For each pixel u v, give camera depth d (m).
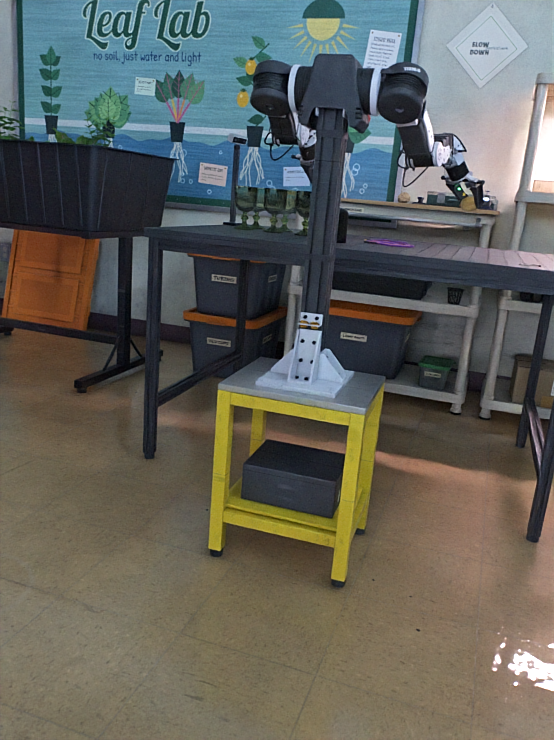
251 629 1.411
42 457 2.185
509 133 3.143
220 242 1.970
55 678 1.226
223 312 3.209
